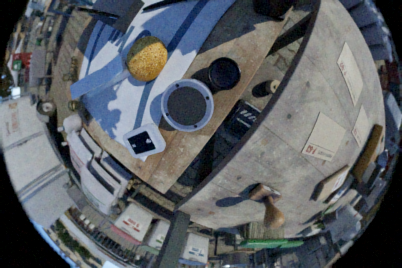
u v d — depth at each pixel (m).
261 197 0.147
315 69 0.117
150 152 0.207
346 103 0.111
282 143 0.144
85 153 0.839
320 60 0.112
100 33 0.191
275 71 0.639
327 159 0.133
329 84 0.115
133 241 0.603
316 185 0.147
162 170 0.229
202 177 0.296
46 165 0.658
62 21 1.059
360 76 0.089
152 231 0.806
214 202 0.181
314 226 0.167
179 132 0.205
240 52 0.167
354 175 0.113
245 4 0.147
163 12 0.167
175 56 0.180
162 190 0.244
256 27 0.154
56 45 1.185
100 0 0.148
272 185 0.159
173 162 0.220
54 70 1.298
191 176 1.123
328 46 0.103
